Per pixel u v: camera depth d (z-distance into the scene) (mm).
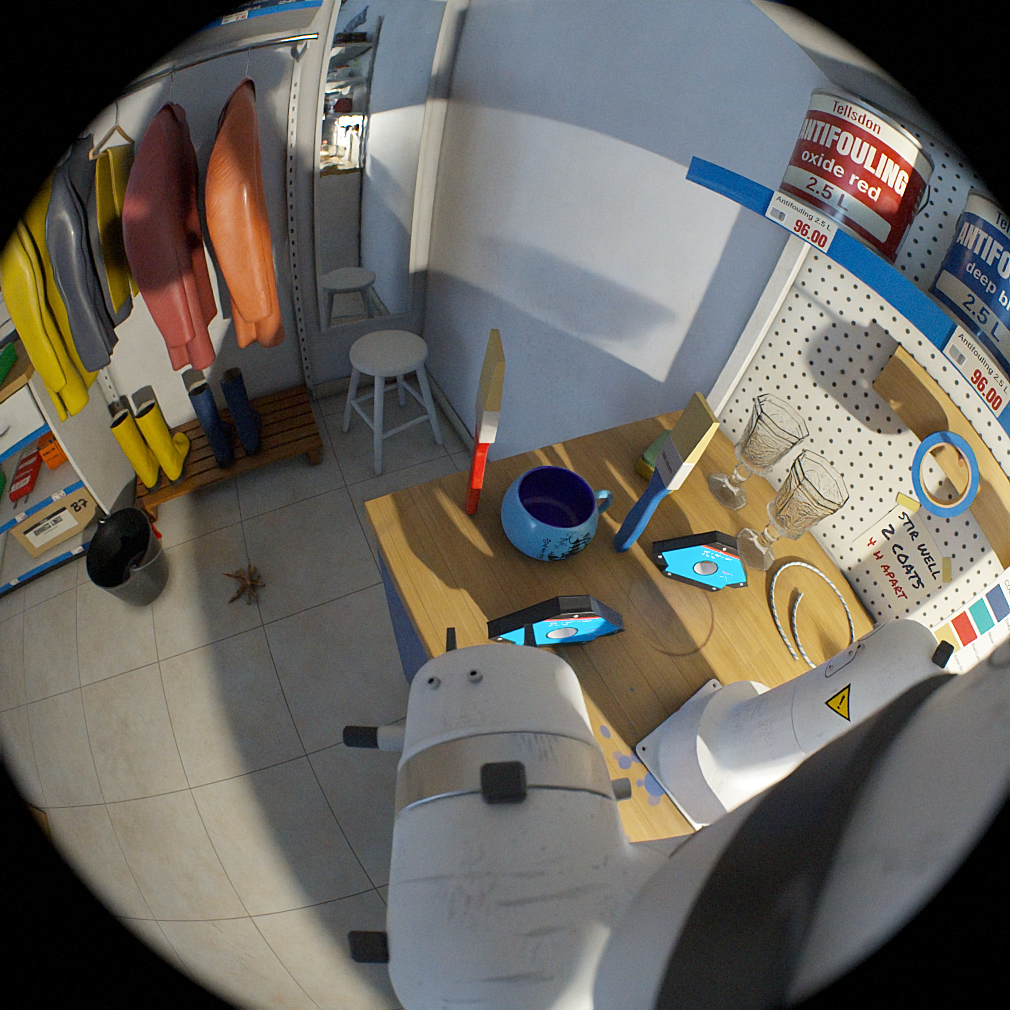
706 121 450
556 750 114
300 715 1053
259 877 696
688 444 355
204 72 453
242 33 361
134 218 469
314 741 1017
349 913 704
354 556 1415
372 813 925
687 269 651
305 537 1419
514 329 1222
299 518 1460
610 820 100
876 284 213
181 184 640
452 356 1683
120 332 1006
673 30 348
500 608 435
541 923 61
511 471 553
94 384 1013
